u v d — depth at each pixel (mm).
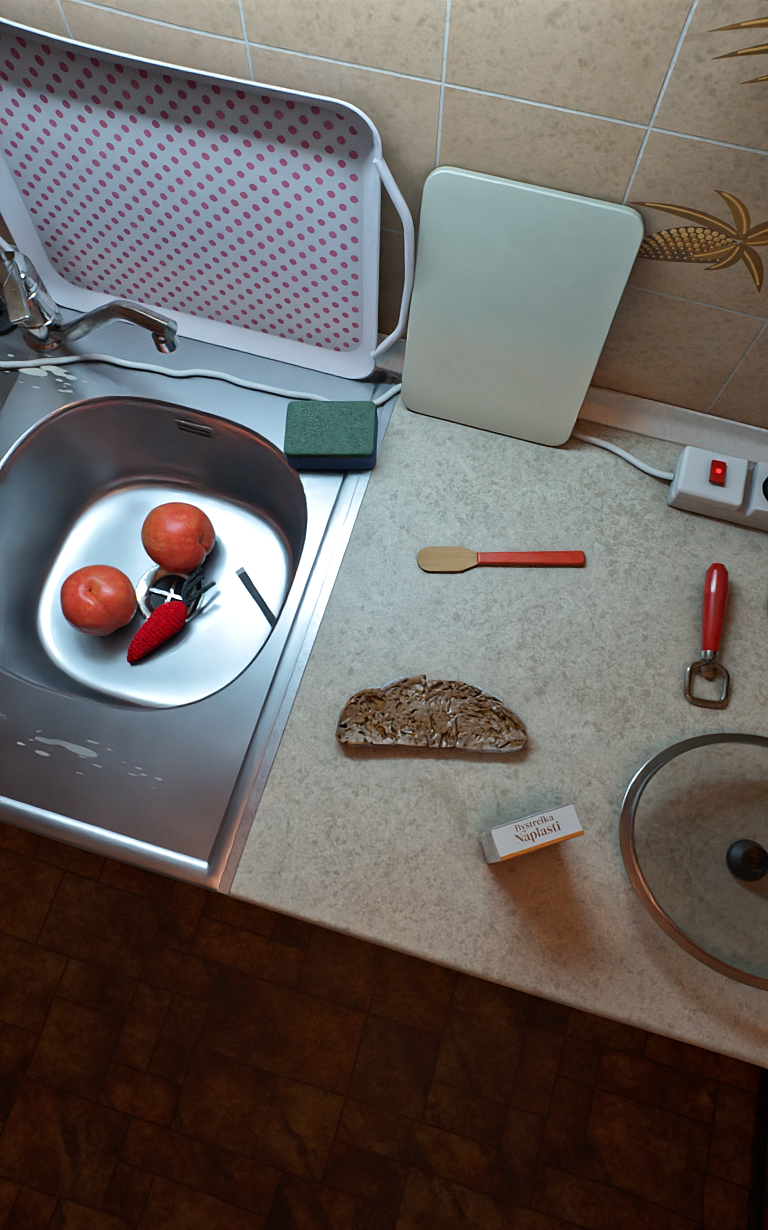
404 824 728
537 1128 1387
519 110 583
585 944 696
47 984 1464
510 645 782
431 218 678
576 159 606
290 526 970
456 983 1463
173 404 877
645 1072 1414
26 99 697
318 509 835
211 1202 1354
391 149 647
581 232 651
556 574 806
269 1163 1372
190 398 879
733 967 639
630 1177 1363
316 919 704
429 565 805
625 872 715
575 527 823
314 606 796
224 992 1460
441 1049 1428
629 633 786
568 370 765
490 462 847
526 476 842
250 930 1493
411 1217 1346
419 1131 1387
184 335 902
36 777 748
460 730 743
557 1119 1391
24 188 791
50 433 888
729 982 685
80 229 821
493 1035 1435
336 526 824
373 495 836
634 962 691
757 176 575
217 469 970
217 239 780
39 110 703
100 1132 1388
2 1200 1360
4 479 863
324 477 847
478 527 823
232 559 981
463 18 533
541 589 801
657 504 831
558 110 574
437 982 1464
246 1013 1448
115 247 830
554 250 670
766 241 622
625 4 499
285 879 714
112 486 1000
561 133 590
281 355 890
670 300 708
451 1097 1404
